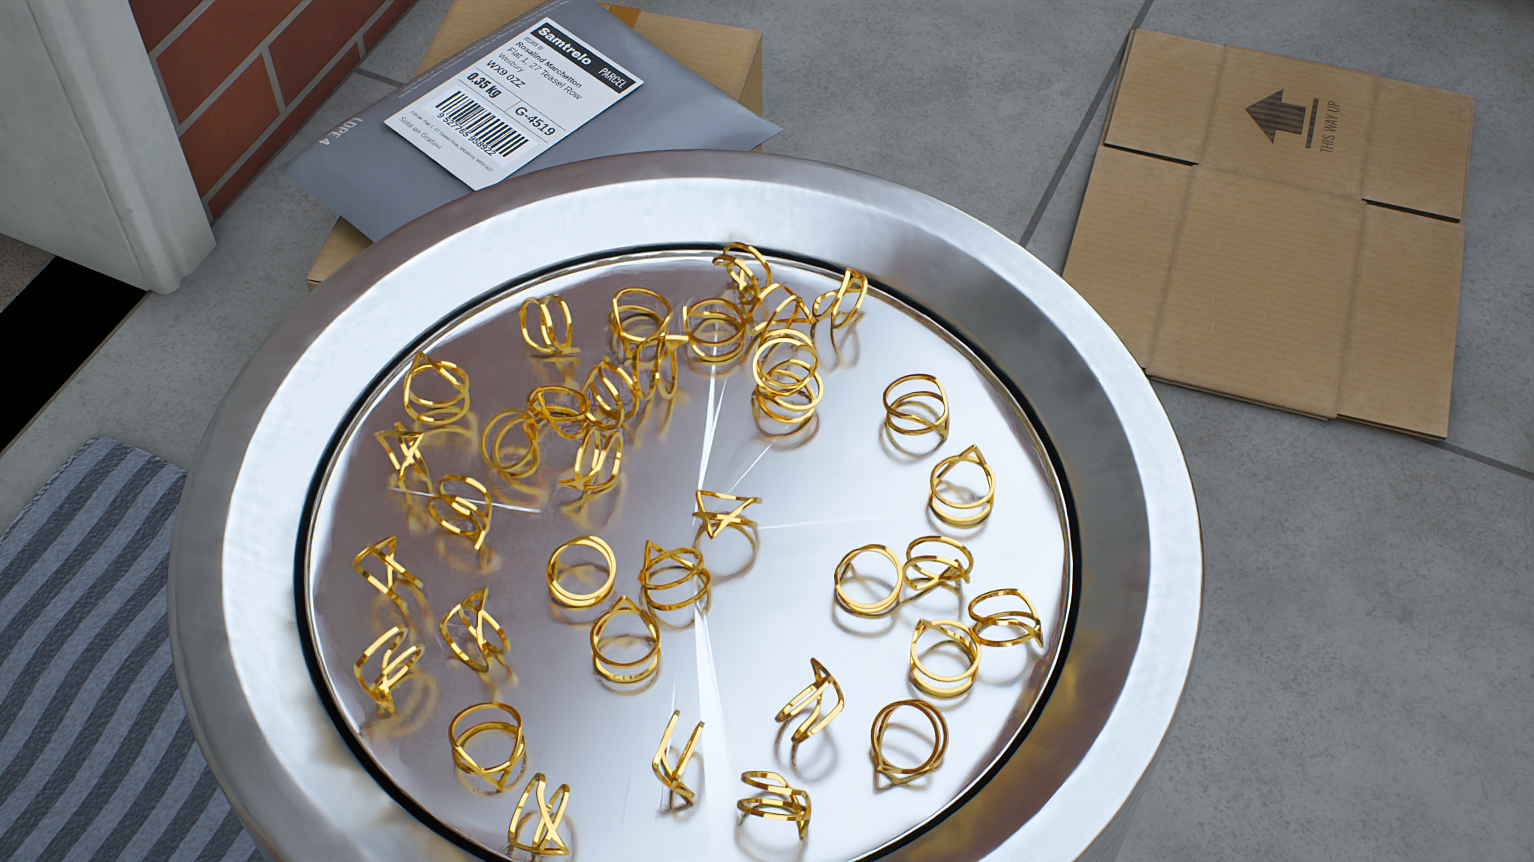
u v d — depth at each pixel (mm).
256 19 1362
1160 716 465
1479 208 1420
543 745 475
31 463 1256
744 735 478
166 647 1159
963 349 562
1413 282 1357
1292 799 1104
